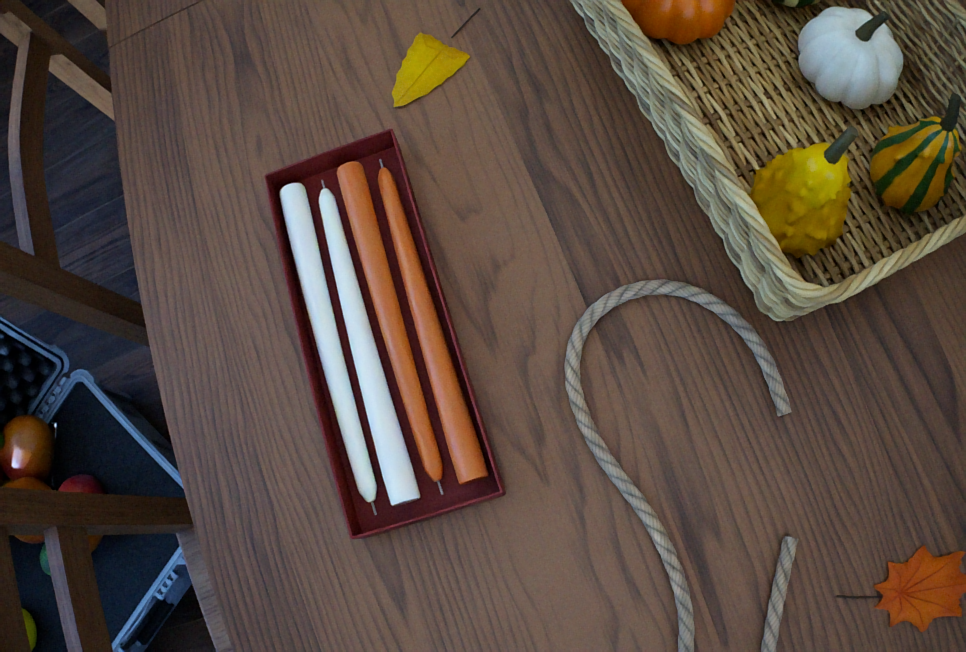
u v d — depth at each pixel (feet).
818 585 1.561
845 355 1.691
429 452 1.664
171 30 2.130
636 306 1.767
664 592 1.594
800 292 1.383
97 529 2.172
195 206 1.945
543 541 1.647
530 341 1.767
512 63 1.970
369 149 1.896
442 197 1.882
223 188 1.950
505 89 1.950
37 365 3.841
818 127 1.824
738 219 1.514
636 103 1.907
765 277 1.541
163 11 2.158
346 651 1.615
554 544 1.643
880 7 1.795
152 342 1.853
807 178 1.455
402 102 1.953
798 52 1.885
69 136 5.070
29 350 3.757
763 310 1.701
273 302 1.849
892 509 1.587
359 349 1.723
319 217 1.891
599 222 1.829
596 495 1.663
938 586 1.519
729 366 1.711
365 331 1.741
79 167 4.978
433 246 1.849
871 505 1.595
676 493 1.648
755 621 1.556
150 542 3.710
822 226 1.548
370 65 2.009
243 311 1.851
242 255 1.891
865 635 1.517
